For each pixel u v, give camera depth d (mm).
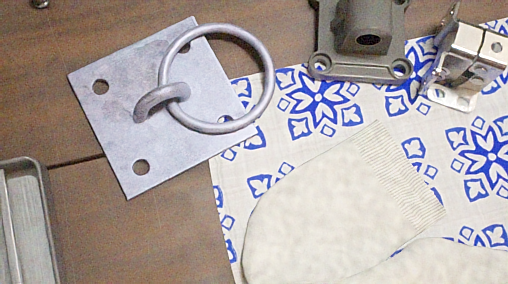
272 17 439
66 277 379
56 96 416
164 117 409
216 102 412
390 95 425
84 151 407
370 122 419
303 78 425
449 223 402
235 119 403
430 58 434
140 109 392
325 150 412
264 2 442
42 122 411
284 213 392
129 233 393
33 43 426
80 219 395
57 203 397
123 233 393
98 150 407
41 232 388
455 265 387
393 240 392
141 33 431
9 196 393
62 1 436
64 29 430
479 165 413
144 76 416
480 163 414
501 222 403
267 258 383
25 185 395
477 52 397
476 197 408
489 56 386
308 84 424
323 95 423
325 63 425
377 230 393
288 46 433
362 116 420
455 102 422
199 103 412
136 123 407
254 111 403
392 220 395
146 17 435
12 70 420
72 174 402
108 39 429
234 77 425
